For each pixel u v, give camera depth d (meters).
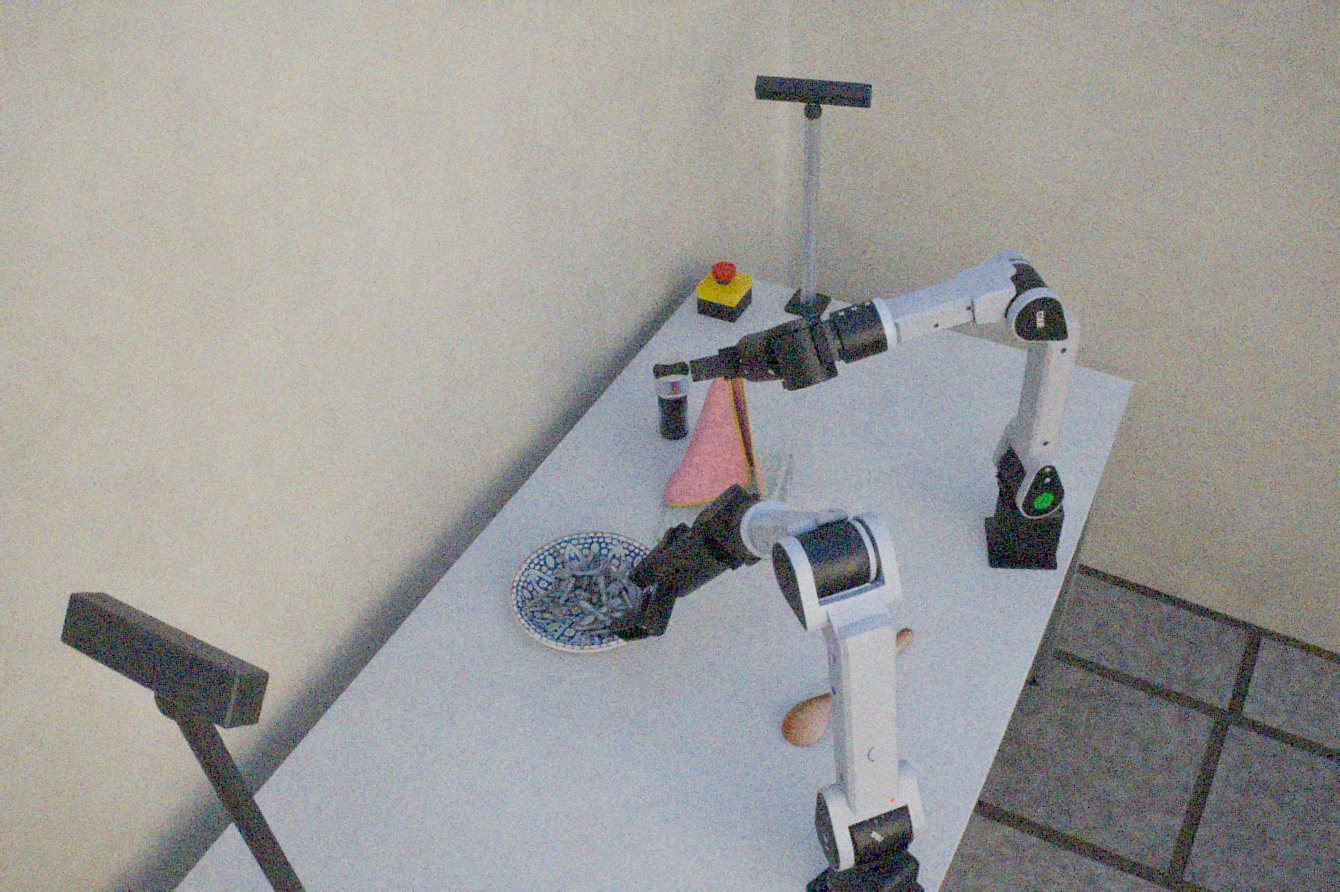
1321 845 1.935
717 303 1.951
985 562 1.542
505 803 1.312
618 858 1.254
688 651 1.462
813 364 1.259
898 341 1.277
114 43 0.963
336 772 1.350
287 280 1.253
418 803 1.316
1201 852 1.956
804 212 1.859
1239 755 2.097
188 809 1.358
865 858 1.110
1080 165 1.966
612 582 1.539
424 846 1.274
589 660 1.460
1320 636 2.259
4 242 0.932
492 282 1.589
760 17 2.026
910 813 1.106
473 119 1.442
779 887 1.217
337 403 1.390
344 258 1.321
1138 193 1.937
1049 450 1.420
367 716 1.410
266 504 1.333
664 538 1.419
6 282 0.946
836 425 1.760
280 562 1.384
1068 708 2.215
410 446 1.543
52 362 1.015
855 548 1.020
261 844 0.692
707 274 1.977
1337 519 2.085
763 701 1.400
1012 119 1.983
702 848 1.258
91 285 1.028
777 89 1.724
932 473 1.673
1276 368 1.982
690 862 1.245
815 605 1.011
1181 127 1.825
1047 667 2.211
